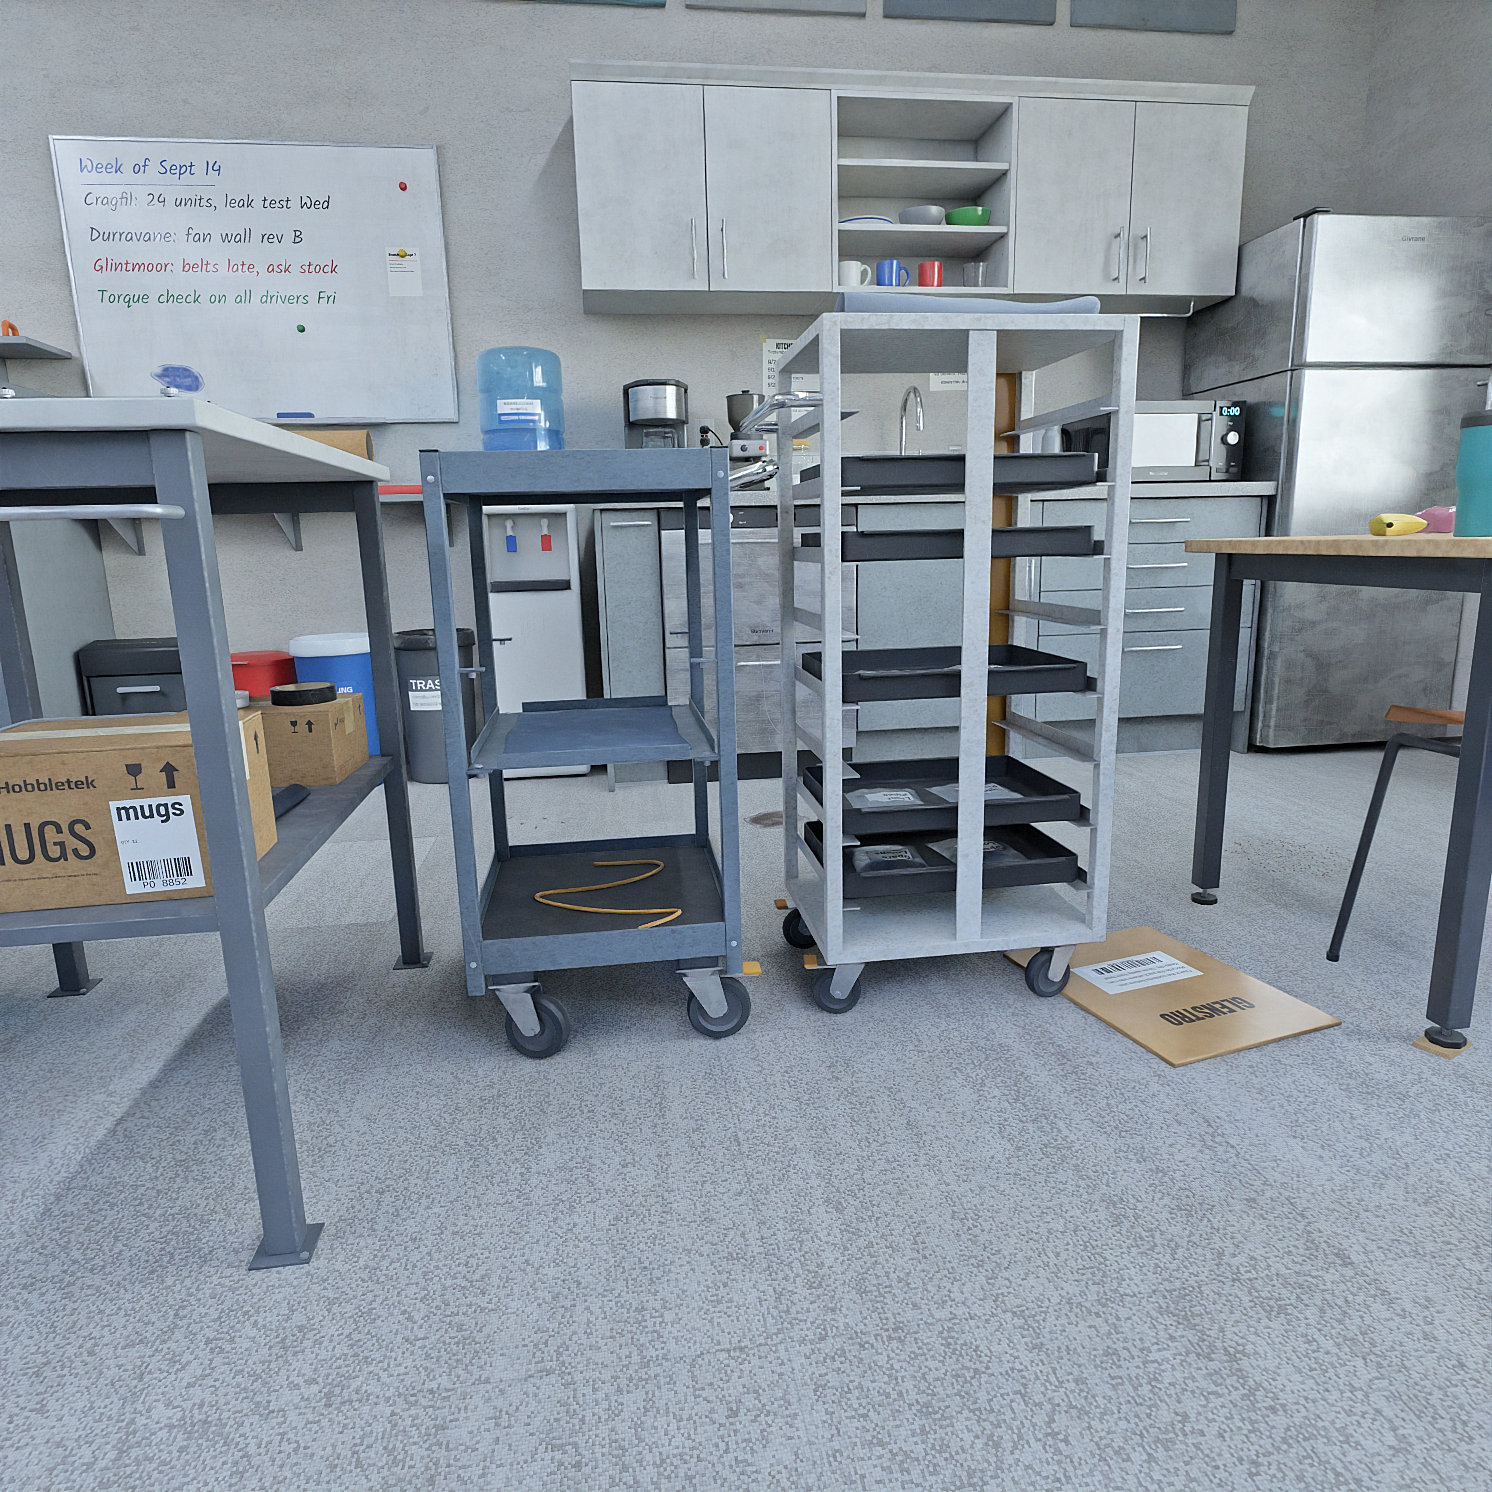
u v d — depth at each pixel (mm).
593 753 1359
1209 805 1972
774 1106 1341
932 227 3104
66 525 3029
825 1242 1080
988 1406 871
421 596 3415
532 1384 906
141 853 1030
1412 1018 1533
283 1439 856
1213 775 1959
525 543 3170
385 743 1734
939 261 3405
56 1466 835
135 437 900
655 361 3369
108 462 901
